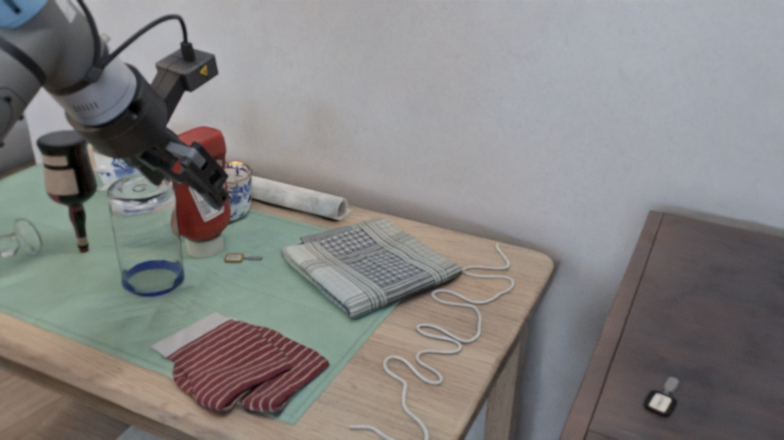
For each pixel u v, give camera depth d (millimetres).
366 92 1068
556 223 1018
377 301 873
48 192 929
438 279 923
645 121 908
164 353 803
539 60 936
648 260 808
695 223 887
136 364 790
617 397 610
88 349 812
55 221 1070
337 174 1152
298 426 713
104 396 775
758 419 590
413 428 714
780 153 854
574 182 982
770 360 657
